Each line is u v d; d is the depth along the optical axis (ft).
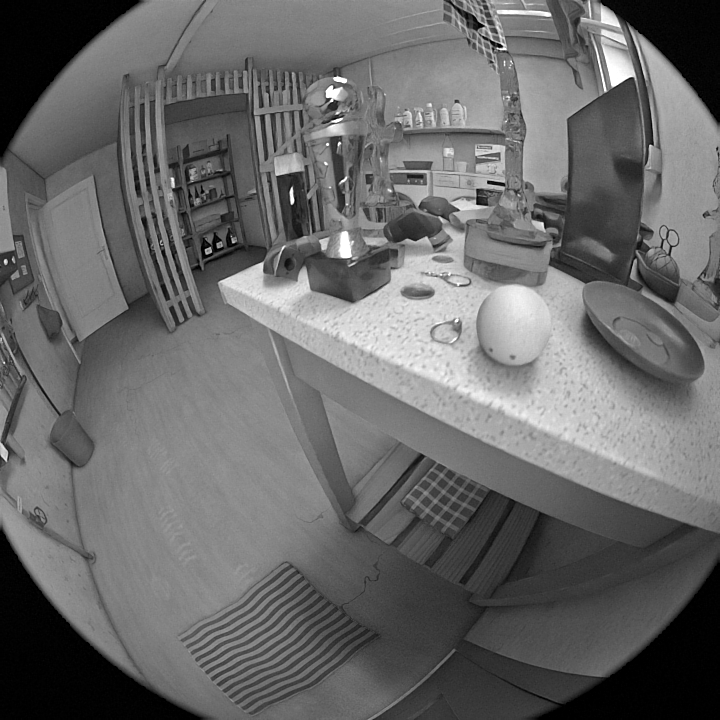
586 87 2.659
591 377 0.401
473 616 1.493
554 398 0.379
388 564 2.164
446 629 1.425
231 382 4.655
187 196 8.860
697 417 0.229
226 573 1.939
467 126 5.205
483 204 2.147
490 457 0.590
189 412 4.037
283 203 0.899
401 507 2.111
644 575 0.244
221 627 1.296
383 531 1.931
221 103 7.360
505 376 0.436
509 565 1.468
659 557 0.206
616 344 0.377
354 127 0.469
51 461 1.855
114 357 5.680
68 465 2.408
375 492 2.257
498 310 0.395
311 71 6.472
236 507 2.709
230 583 1.839
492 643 0.837
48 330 3.431
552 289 0.704
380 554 2.270
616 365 0.413
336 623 1.568
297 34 3.442
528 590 0.858
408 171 5.950
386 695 0.755
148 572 1.599
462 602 1.666
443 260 0.893
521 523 1.768
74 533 1.363
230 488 2.930
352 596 1.860
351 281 0.641
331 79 0.391
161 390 4.506
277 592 1.835
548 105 3.833
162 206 8.937
